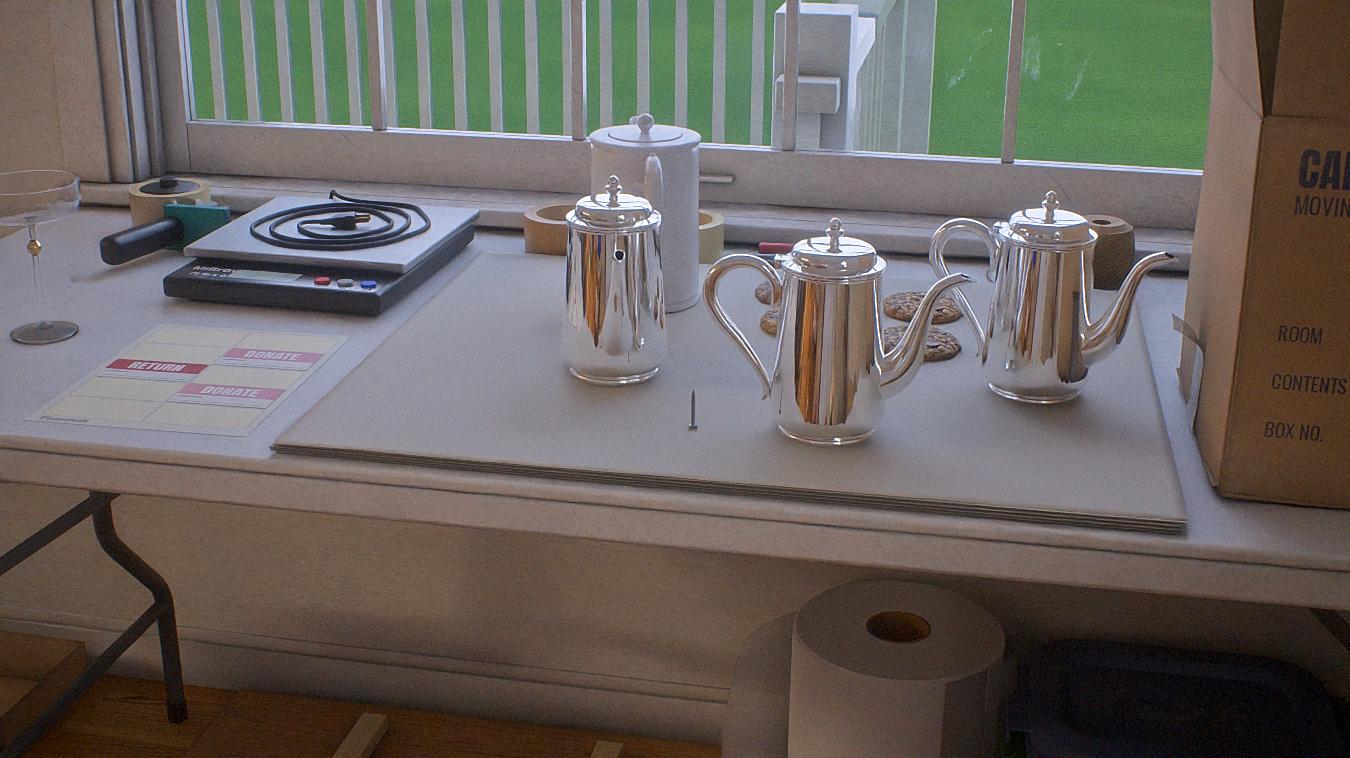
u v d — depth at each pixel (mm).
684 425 1468
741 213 2082
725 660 2292
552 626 2328
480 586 2329
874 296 1387
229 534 2383
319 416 1480
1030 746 1927
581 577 2292
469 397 1527
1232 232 1342
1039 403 1514
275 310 1799
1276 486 1337
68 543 2446
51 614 2489
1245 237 1285
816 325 1382
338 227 1943
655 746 2293
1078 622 2168
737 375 1588
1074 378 1505
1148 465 1391
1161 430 1465
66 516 1874
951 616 2065
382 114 2182
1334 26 1198
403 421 1470
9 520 2454
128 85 2172
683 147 1710
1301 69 1218
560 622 2324
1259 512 1331
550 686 2347
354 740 2259
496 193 2168
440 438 1435
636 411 1498
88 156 2199
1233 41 1351
